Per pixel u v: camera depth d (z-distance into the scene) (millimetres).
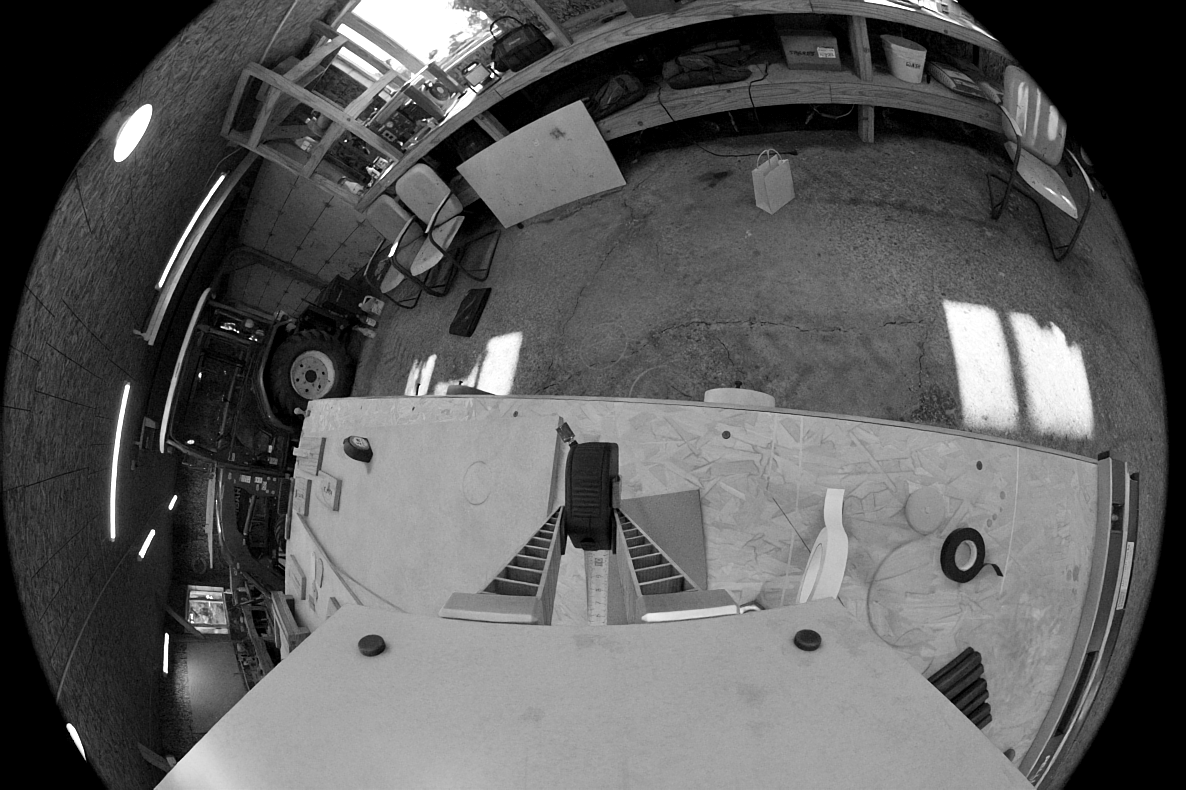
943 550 221
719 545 362
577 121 1421
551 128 1487
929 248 857
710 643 61
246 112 828
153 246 744
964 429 770
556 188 1928
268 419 2524
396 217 2118
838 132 1093
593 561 212
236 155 1265
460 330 2242
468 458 574
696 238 1494
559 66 1030
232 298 4613
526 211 2156
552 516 177
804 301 1187
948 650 191
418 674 51
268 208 2537
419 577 597
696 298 1447
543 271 1996
